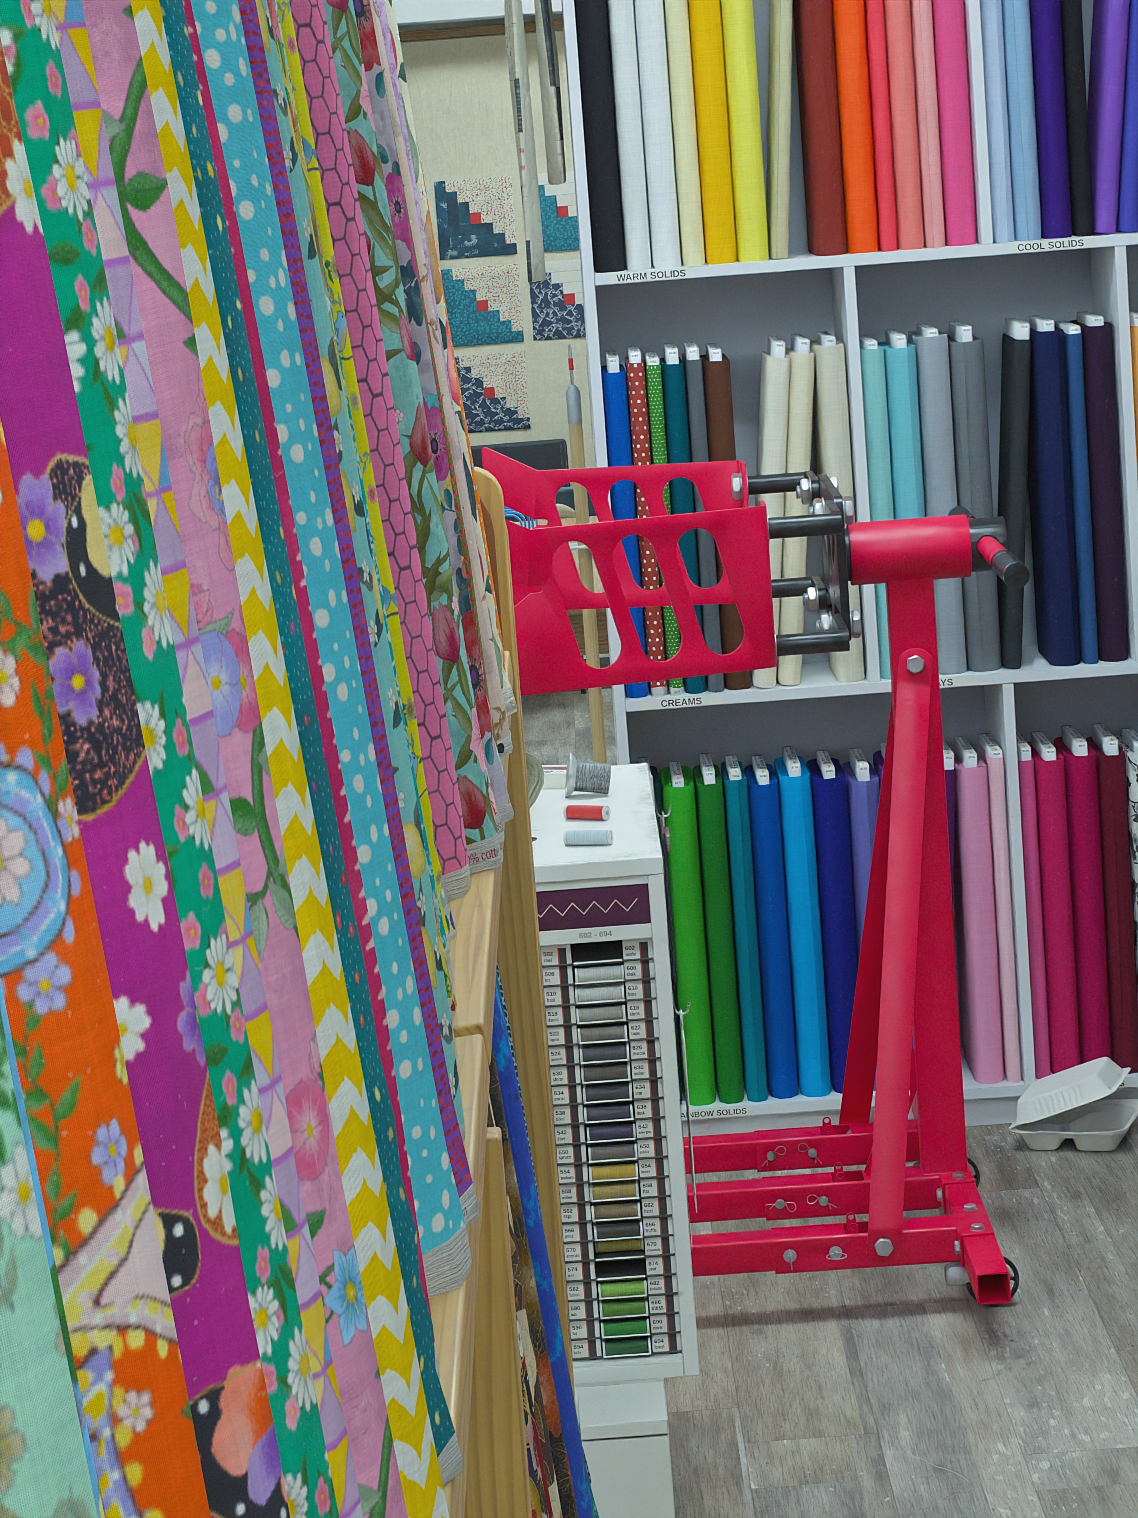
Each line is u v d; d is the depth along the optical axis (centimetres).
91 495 67.4
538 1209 270.6
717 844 647.7
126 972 67.1
